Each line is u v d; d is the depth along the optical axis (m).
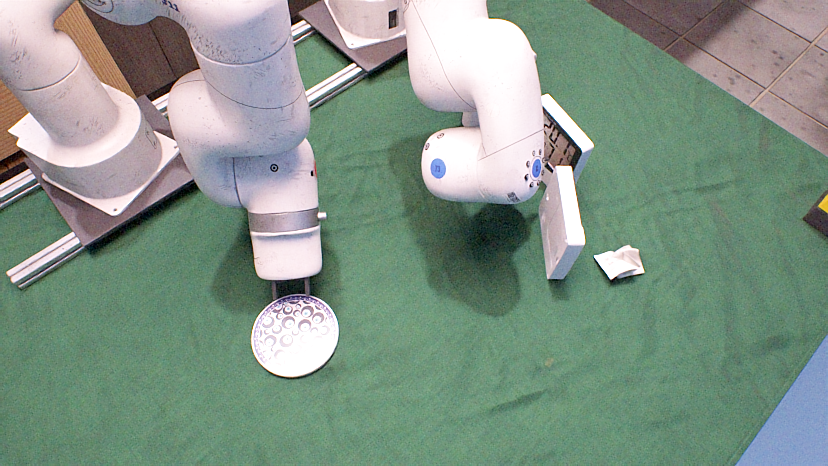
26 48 0.497
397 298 0.652
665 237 0.709
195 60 1.789
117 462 0.551
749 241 0.710
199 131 0.465
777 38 2.283
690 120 0.813
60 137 0.598
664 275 0.681
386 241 0.691
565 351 0.627
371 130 0.781
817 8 2.395
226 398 0.587
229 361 0.607
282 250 0.578
